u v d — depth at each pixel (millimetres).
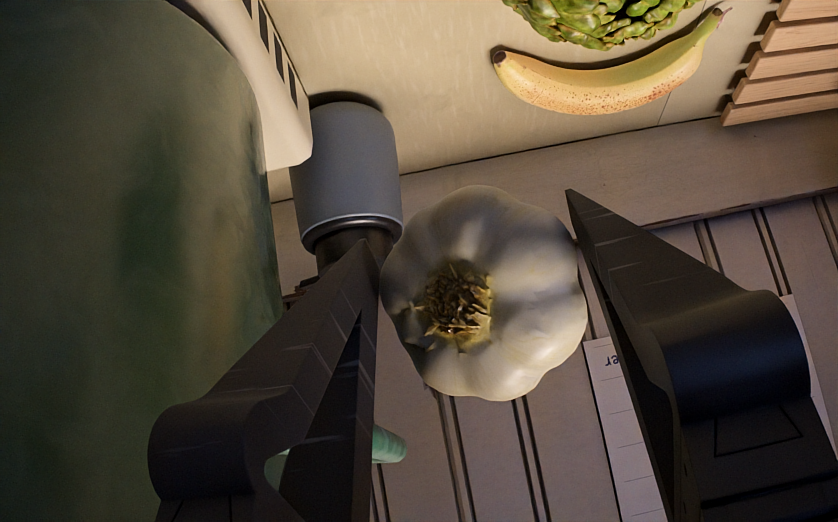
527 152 626
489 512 543
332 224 456
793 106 576
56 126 192
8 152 179
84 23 213
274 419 110
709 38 491
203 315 216
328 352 133
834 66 513
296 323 136
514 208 143
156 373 190
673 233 603
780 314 83
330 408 144
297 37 424
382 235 471
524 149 628
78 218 187
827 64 509
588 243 135
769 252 584
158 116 227
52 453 157
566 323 139
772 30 459
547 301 138
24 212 176
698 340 85
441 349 148
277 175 595
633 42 485
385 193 471
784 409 81
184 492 103
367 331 154
